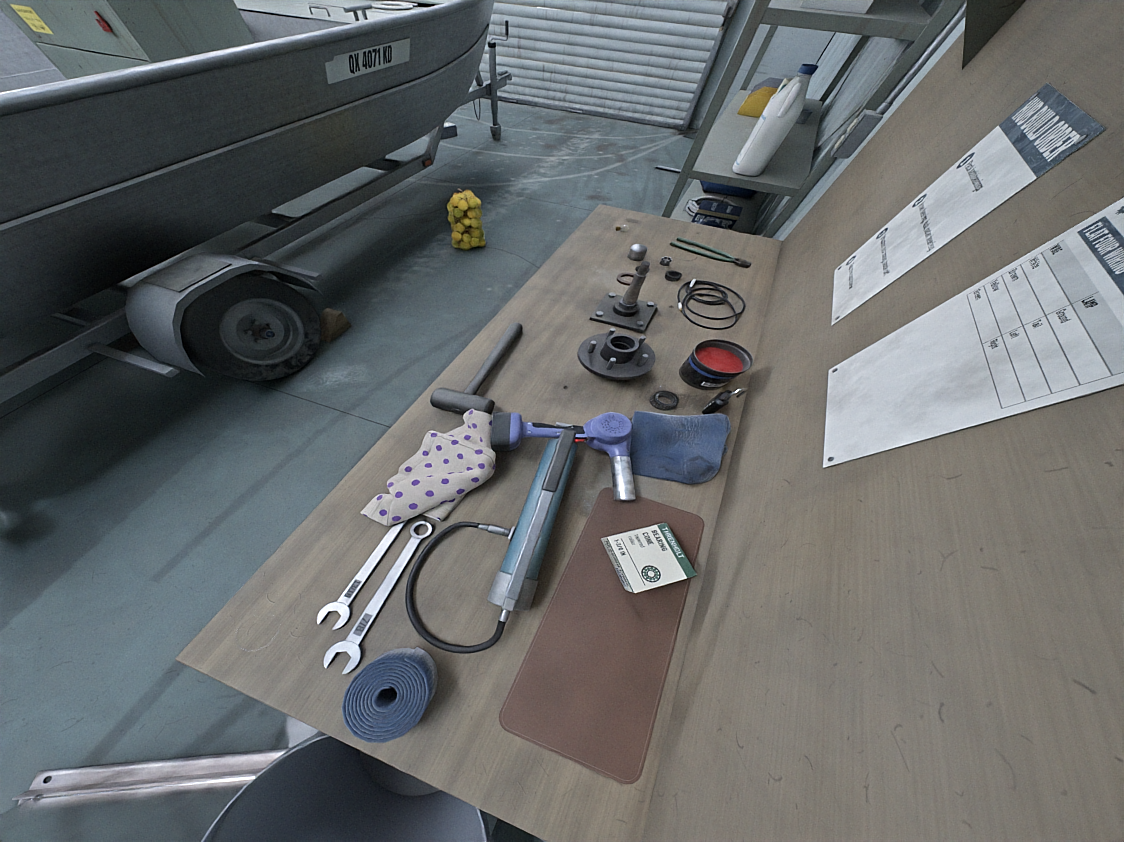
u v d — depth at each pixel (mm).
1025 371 254
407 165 2177
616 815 381
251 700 1054
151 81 960
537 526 445
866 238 585
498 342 754
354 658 444
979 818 172
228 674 436
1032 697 176
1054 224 292
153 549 1281
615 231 1082
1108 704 155
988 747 181
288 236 1740
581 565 523
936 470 279
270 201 1545
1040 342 254
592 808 383
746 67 3526
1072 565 186
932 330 353
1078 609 177
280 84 1255
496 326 816
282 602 482
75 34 1066
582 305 872
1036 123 364
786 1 926
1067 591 183
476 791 387
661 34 3459
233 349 1477
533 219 2752
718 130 1449
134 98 965
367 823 841
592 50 3723
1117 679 156
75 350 1263
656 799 380
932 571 246
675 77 3698
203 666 439
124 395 1658
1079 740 157
